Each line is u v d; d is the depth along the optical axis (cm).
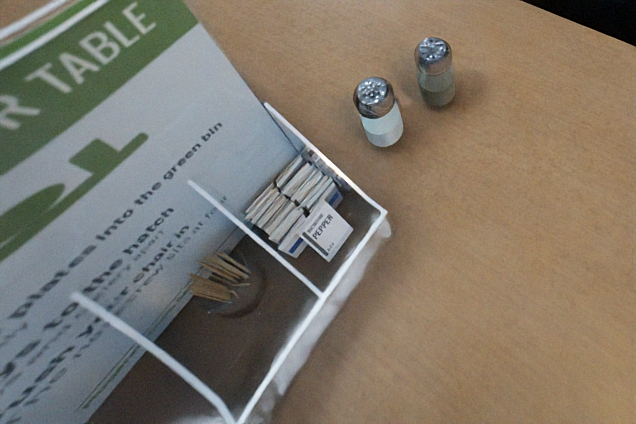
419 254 42.5
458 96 51.7
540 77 52.6
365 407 36.8
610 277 40.6
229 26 59.8
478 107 50.8
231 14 61.0
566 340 38.2
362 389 37.3
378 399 36.9
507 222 43.7
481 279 41.1
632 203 44.1
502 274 41.2
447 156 47.8
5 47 21.8
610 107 49.9
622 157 46.7
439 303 40.2
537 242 42.5
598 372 37.1
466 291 40.6
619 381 36.8
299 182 42.7
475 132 49.1
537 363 37.5
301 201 42.2
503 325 39.0
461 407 36.4
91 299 32.7
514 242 42.7
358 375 37.8
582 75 52.4
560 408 36.1
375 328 39.4
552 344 38.1
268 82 54.4
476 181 46.1
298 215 40.9
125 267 33.6
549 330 38.6
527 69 53.3
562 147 47.6
